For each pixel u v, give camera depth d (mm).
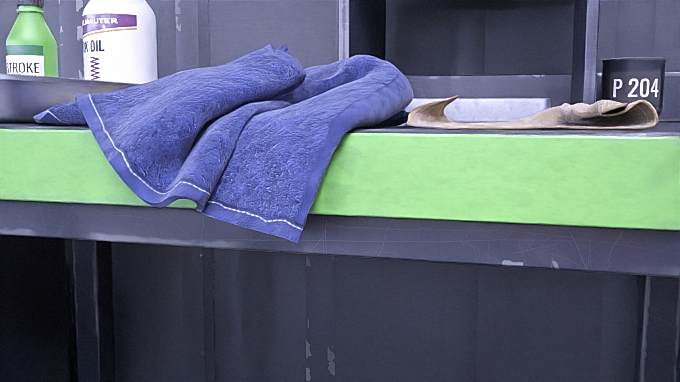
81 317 959
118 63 847
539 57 845
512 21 849
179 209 384
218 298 1006
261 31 943
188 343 1025
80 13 1018
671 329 744
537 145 313
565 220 313
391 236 352
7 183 398
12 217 417
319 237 363
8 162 397
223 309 1006
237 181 338
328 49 916
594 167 307
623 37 814
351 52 709
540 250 331
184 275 1016
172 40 982
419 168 330
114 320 1061
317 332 965
